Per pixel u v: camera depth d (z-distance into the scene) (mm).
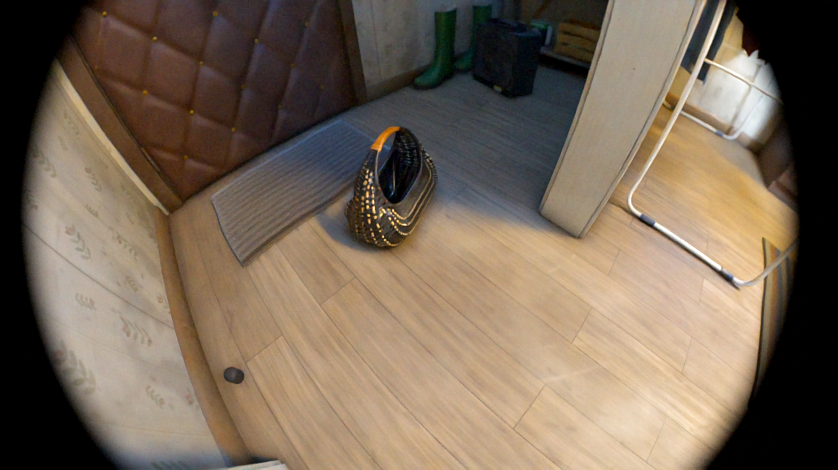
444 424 418
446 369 484
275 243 711
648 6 280
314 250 689
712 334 434
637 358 444
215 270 658
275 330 548
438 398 449
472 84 1318
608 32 353
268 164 943
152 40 526
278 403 445
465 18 1353
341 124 1091
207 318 564
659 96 350
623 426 365
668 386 391
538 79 1363
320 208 775
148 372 310
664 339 457
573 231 660
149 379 301
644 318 498
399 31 1128
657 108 363
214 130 804
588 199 576
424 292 597
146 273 494
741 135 938
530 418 408
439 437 403
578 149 530
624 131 430
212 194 873
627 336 479
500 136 985
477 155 912
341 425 422
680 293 519
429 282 613
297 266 659
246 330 547
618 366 442
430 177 726
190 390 383
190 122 735
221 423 376
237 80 778
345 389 467
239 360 500
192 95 693
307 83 964
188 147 769
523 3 1545
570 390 430
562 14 1410
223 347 518
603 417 385
